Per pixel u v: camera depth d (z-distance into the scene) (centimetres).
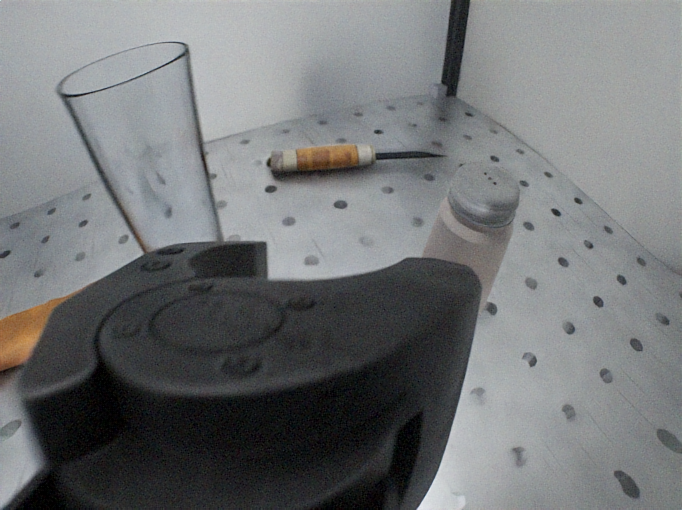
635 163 27.6
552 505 15.4
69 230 30.8
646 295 25.2
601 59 27.0
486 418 19.5
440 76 48.6
